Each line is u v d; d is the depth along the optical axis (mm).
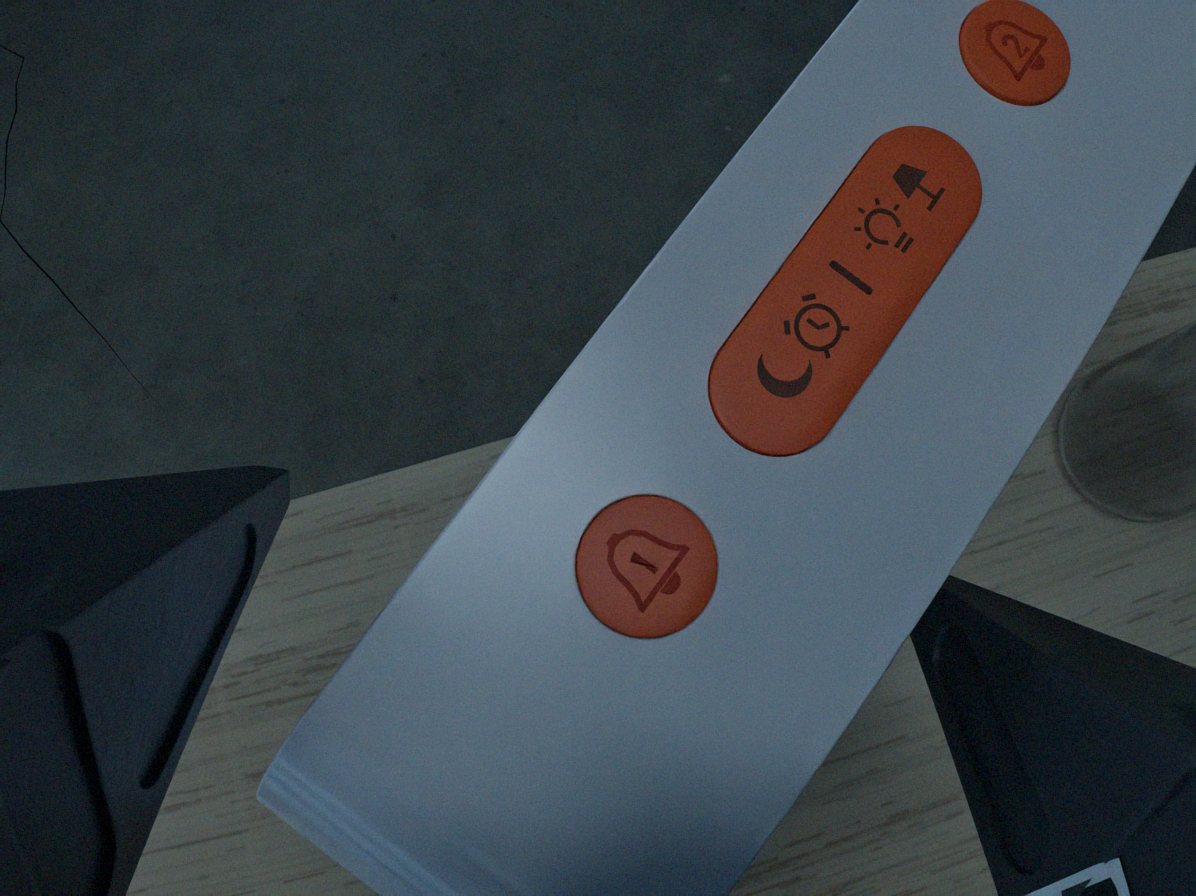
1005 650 82
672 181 1415
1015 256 81
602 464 76
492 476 75
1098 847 64
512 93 1469
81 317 1382
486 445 323
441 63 1490
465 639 73
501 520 75
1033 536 309
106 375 1353
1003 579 306
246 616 309
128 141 1470
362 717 72
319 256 1396
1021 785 76
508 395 1326
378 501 319
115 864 57
